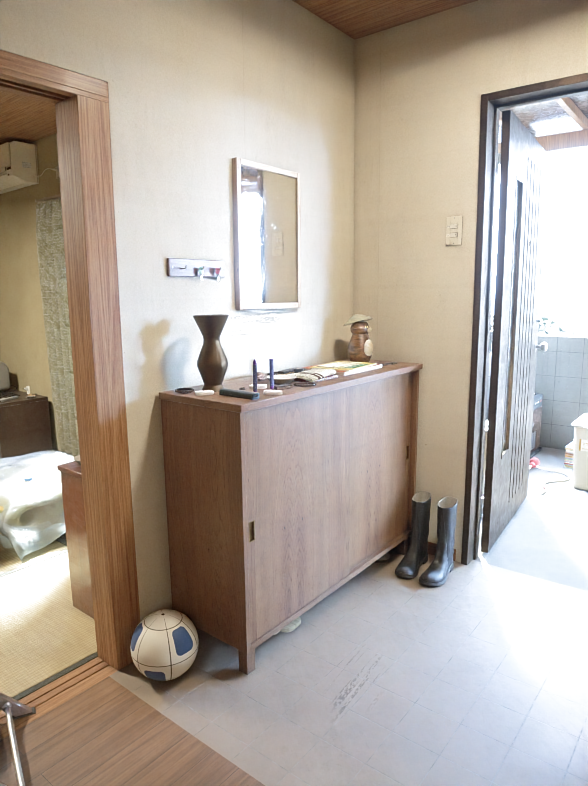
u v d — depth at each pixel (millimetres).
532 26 2142
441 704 1738
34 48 1478
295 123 2349
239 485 1746
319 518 2106
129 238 1779
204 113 1962
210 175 2015
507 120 2390
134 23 1706
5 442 4316
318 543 2118
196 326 2038
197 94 1928
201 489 1863
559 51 2097
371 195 2687
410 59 2467
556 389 4523
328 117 2523
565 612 2231
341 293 2747
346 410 2176
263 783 1457
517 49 2189
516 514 3240
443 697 1769
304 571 2065
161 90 1811
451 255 2485
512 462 3009
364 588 2448
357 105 2662
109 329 1757
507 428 2891
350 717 1691
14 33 1433
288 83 2289
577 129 4354
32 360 4756
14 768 1499
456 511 2549
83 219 1651
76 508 2179
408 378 2610
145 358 1876
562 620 2176
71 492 2186
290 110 2316
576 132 4171
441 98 2408
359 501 2371
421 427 2700
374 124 2622
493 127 2353
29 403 4437
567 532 2982
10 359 5012
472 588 2433
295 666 1933
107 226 1713
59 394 4351
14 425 4358
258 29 2123
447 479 2654
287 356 2468
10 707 1655
